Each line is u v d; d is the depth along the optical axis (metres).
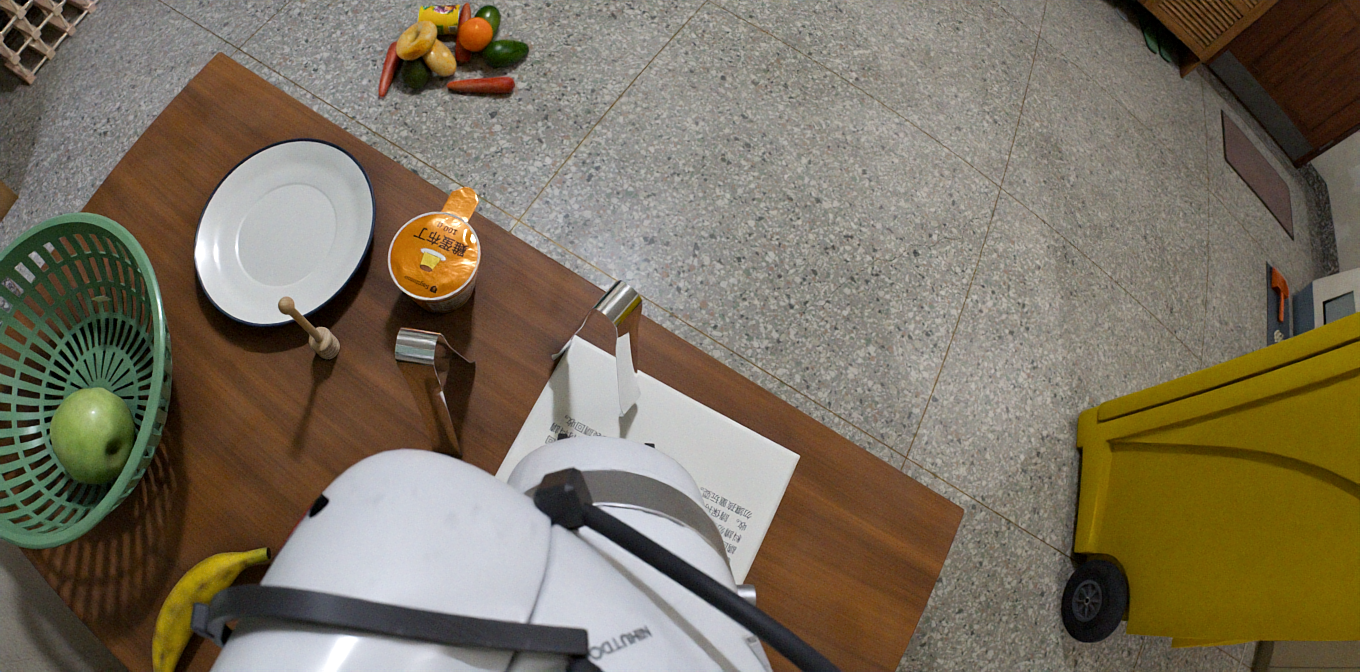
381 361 0.485
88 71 1.154
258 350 0.460
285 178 0.500
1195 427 1.102
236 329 0.460
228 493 0.420
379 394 0.477
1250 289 1.923
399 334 0.324
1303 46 1.940
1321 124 2.141
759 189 1.474
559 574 0.115
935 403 1.412
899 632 0.512
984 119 1.747
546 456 0.224
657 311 1.328
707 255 1.392
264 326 0.447
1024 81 1.868
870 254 1.491
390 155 1.296
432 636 0.089
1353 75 1.836
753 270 1.406
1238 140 2.253
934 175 1.620
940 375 1.437
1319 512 0.750
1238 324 1.832
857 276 1.463
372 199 0.502
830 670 0.109
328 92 1.306
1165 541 1.108
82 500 0.375
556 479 0.134
